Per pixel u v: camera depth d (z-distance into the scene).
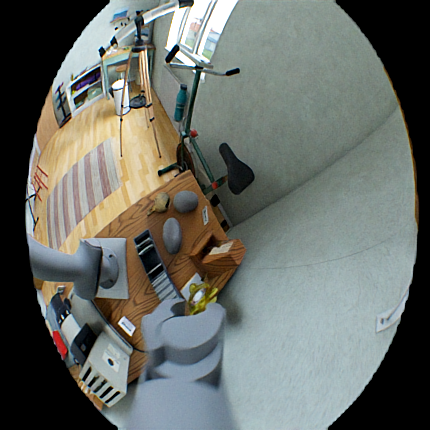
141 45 0.273
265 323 0.170
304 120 0.426
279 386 0.058
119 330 0.158
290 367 0.072
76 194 0.481
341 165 0.300
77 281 0.063
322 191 0.338
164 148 1.260
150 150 1.148
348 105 0.190
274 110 0.527
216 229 0.439
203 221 0.421
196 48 0.714
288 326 0.130
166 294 0.256
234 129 0.803
